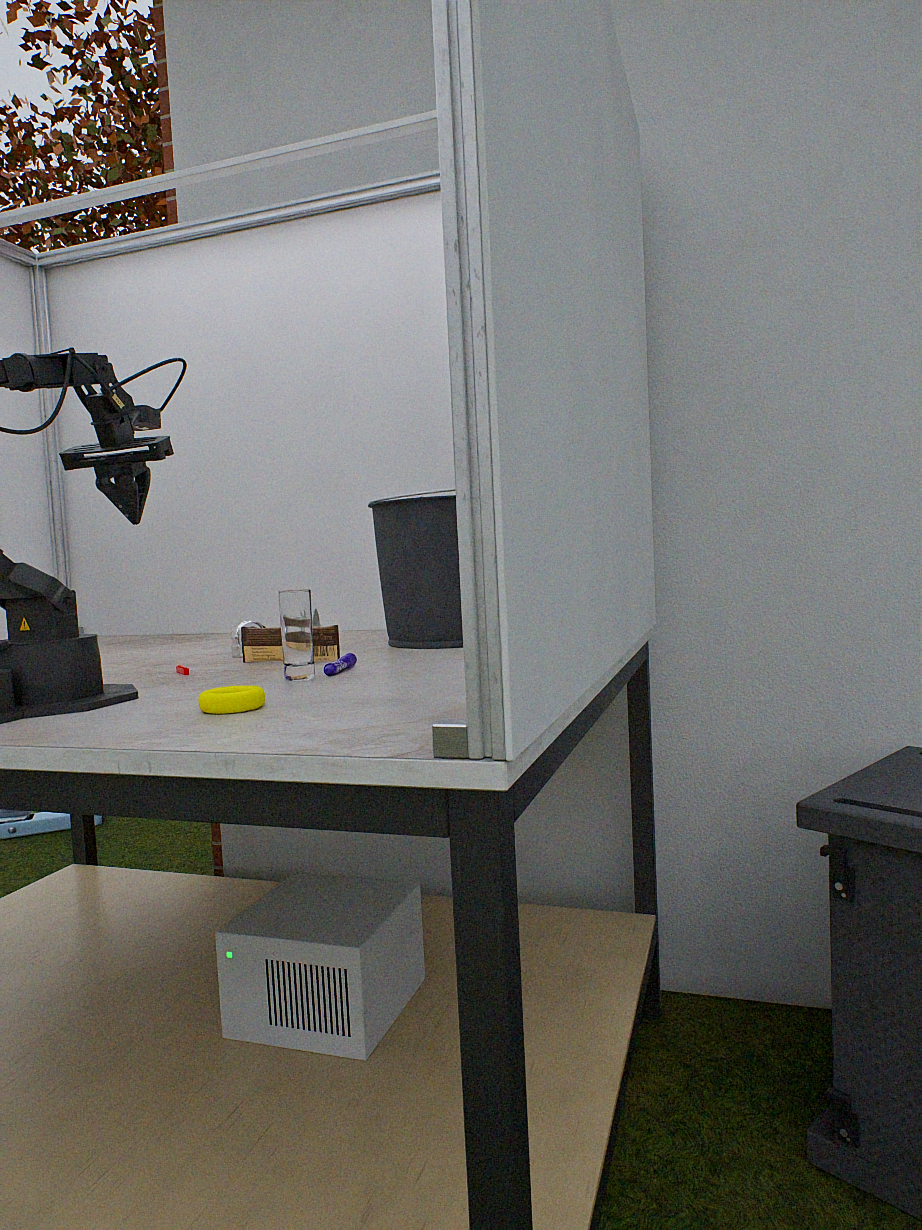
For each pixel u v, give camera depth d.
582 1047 1.277
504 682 0.618
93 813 0.764
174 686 1.131
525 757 0.680
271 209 1.911
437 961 1.575
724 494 1.744
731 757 1.782
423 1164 1.045
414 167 1.898
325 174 1.967
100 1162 1.077
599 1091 1.170
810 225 1.654
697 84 1.698
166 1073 1.262
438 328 1.835
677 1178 1.306
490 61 0.610
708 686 1.785
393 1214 0.967
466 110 0.593
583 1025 1.336
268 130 2.004
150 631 2.144
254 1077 1.242
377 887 1.488
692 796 1.814
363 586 1.942
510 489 0.633
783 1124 1.416
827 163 1.636
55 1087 1.241
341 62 1.932
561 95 0.874
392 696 0.953
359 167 1.939
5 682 0.919
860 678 1.691
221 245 1.990
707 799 1.805
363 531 1.931
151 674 1.282
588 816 1.891
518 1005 0.677
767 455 1.712
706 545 1.764
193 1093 1.211
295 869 2.144
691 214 1.721
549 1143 1.071
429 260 1.829
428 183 1.785
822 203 1.644
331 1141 1.095
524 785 0.714
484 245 0.596
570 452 0.871
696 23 1.689
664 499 1.783
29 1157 1.093
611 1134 1.110
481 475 0.611
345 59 1.929
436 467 1.862
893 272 1.615
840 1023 1.266
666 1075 1.564
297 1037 1.304
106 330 2.114
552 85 0.829
